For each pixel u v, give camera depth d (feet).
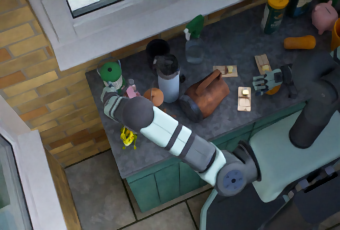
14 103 5.697
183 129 3.494
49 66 5.316
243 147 3.729
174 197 7.562
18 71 5.157
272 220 4.498
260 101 5.491
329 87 2.723
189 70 5.702
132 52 5.814
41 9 4.661
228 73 5.641
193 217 7.817
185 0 5.561
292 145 3.614
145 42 5.733
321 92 2.794
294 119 3.738
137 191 6.249
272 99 5.496
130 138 5.067
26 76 5.318
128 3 5.146
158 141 3.441
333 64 2.853
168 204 7.908
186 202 7.929
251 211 7.014
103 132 7.621
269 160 3.570
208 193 7.966
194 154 3.525
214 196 7.133
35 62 5.134
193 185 7.375
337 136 3.633
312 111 3.124
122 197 7.992
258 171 3.708
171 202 7.921
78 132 7.219
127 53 5.786
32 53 4.970
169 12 5.512
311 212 3.548
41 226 5.901
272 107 5.453
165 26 5.462
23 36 4.668
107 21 5.210
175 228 7.736
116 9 5.116
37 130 6.528
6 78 5.169
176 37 5.913
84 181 8.136
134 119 3.356
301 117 3.269
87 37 5.386
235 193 3.695
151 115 3.402
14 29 4.520
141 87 5.626
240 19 5.994
